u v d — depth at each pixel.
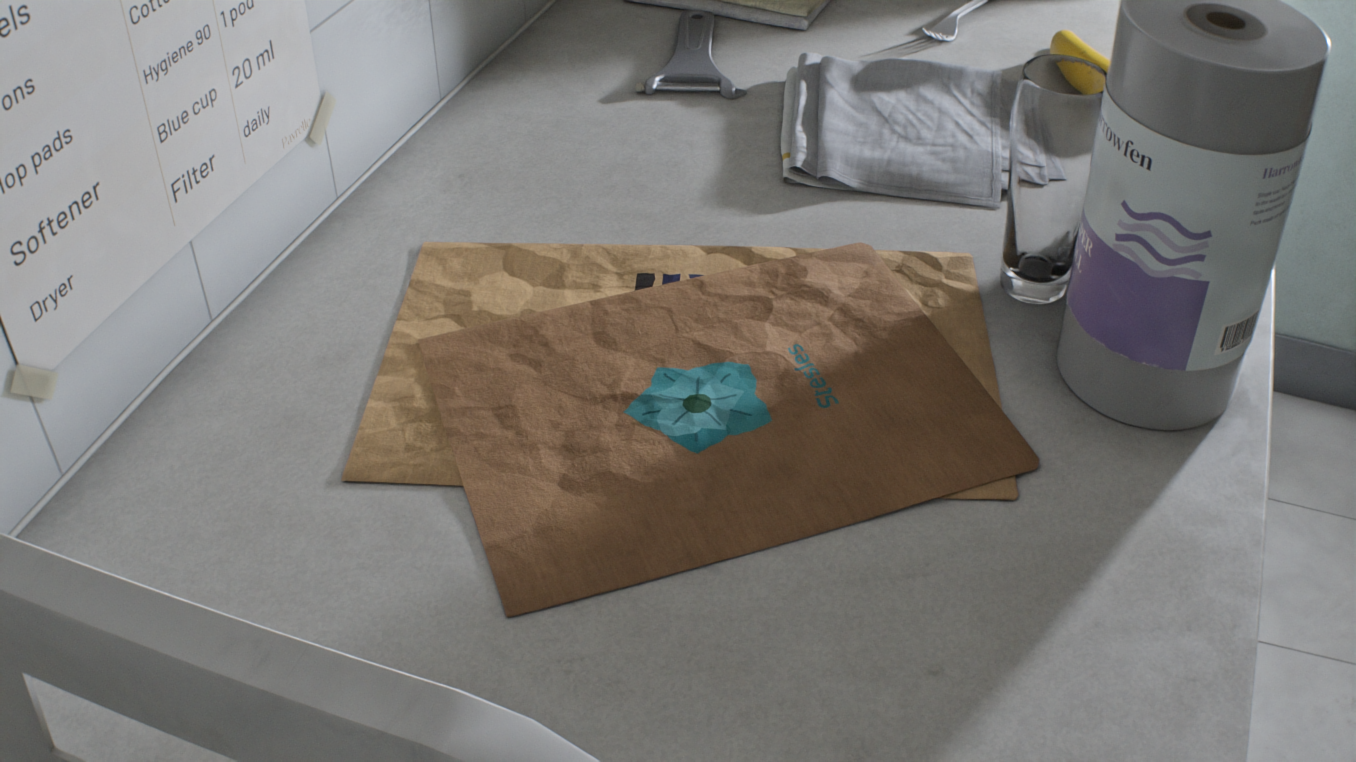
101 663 0.324
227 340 0.798
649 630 0.625
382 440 0.726
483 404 0.746
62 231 0.659
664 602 0.638
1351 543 1.885
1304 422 2.098
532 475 0.702
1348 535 1.898
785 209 0.900
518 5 1.108
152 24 0.685
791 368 0.767
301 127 0.851
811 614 0.631
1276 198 0.632
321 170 0.889
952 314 0.807
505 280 0.838
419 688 0.305
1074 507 0.682
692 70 1.040
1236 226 0.635
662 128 0.986
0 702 0.356
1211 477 0.697
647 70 1.060
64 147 0.644
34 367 0.661
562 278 0.839
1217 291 0.661
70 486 0.700
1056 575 0.646
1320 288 2.015
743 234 0.877
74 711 0.583
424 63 0.985
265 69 0.796
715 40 1.102
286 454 0.719
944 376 0.760
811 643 0.618
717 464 0.707
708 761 0.568
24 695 0.348
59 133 0.638
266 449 0.722
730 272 0.839
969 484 0.692
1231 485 0.691
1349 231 1.936
